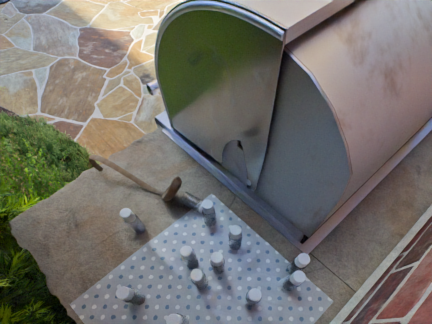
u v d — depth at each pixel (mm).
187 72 426
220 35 319
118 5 2566
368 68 307
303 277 432
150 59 2252
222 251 535
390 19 321
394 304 355
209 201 487
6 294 483
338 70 291
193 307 489
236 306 492
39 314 533
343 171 336
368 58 307
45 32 2380
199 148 619
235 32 299
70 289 501
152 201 581
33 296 568
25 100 2036
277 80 304
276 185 482
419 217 575
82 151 1711
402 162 634
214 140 521
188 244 539
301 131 342
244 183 577
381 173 616
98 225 555
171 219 564
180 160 627
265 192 533
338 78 291
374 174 615
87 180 600
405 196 596
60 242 539
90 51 2282
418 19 339
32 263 657
